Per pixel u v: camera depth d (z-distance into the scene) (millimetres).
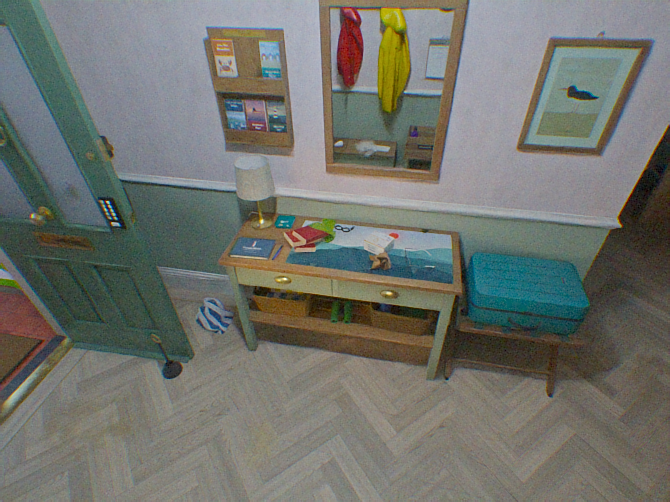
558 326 1932
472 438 2070
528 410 2189
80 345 2552
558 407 2201
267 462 1987
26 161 1636
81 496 1878
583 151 1752
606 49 1505
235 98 1926
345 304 2350
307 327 2274
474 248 2235
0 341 2594
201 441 2074
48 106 1448
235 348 2542
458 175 1967
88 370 2426
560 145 1767
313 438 2079
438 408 2203
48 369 2432
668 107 1598
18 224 1907
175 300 2888
